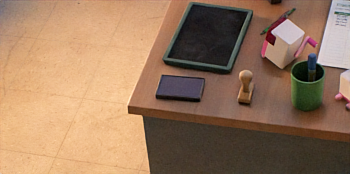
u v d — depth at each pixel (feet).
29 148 10.147
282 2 7.807
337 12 7.633
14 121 10.497
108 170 9.818
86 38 11.570
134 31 11.611
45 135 10.288
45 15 12.003
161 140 7.214
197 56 7.267
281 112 6.785
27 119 10.508
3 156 10.077
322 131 6.624
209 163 7.264
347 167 6.898
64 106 10.634
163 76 7.116
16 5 12.223
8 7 12.202
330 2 7.749
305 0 7.808
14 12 12.105
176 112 6.873
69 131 10.313
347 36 7.384
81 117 10.474
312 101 6.697
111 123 10.367
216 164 7.251
